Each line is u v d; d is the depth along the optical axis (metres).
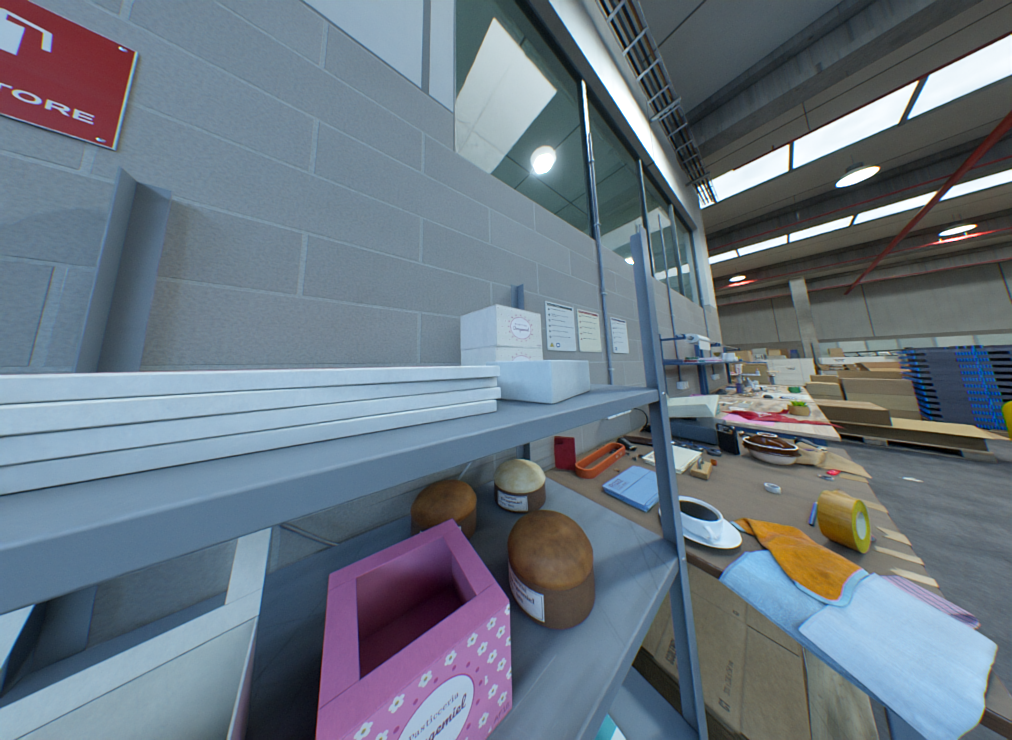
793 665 0.581
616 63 2.025
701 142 3.027
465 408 0.230
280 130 0.483
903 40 2.074
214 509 0.095
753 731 0.479
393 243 0.602
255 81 0.467
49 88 0.323
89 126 0.339
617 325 1.377
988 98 3.032
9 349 0.286
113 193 0.317
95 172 0.339
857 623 0.327
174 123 0.393
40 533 0.075
